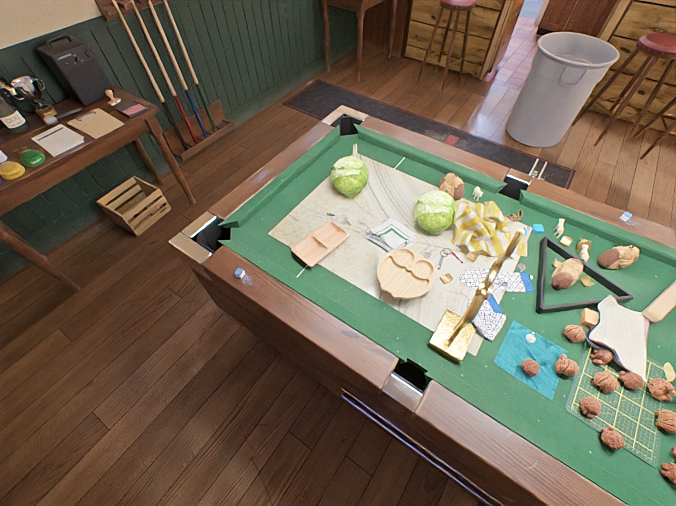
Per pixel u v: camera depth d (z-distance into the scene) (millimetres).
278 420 1560
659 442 831
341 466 1452
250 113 3054
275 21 2818
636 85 2462
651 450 821
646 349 978
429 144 1502
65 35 1647
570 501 731
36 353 1747
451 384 879
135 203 2382
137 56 2066
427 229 1194
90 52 1708
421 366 946
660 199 2448
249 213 1259
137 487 1405
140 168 2414
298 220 1274
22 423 1549
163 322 1853
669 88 2727
